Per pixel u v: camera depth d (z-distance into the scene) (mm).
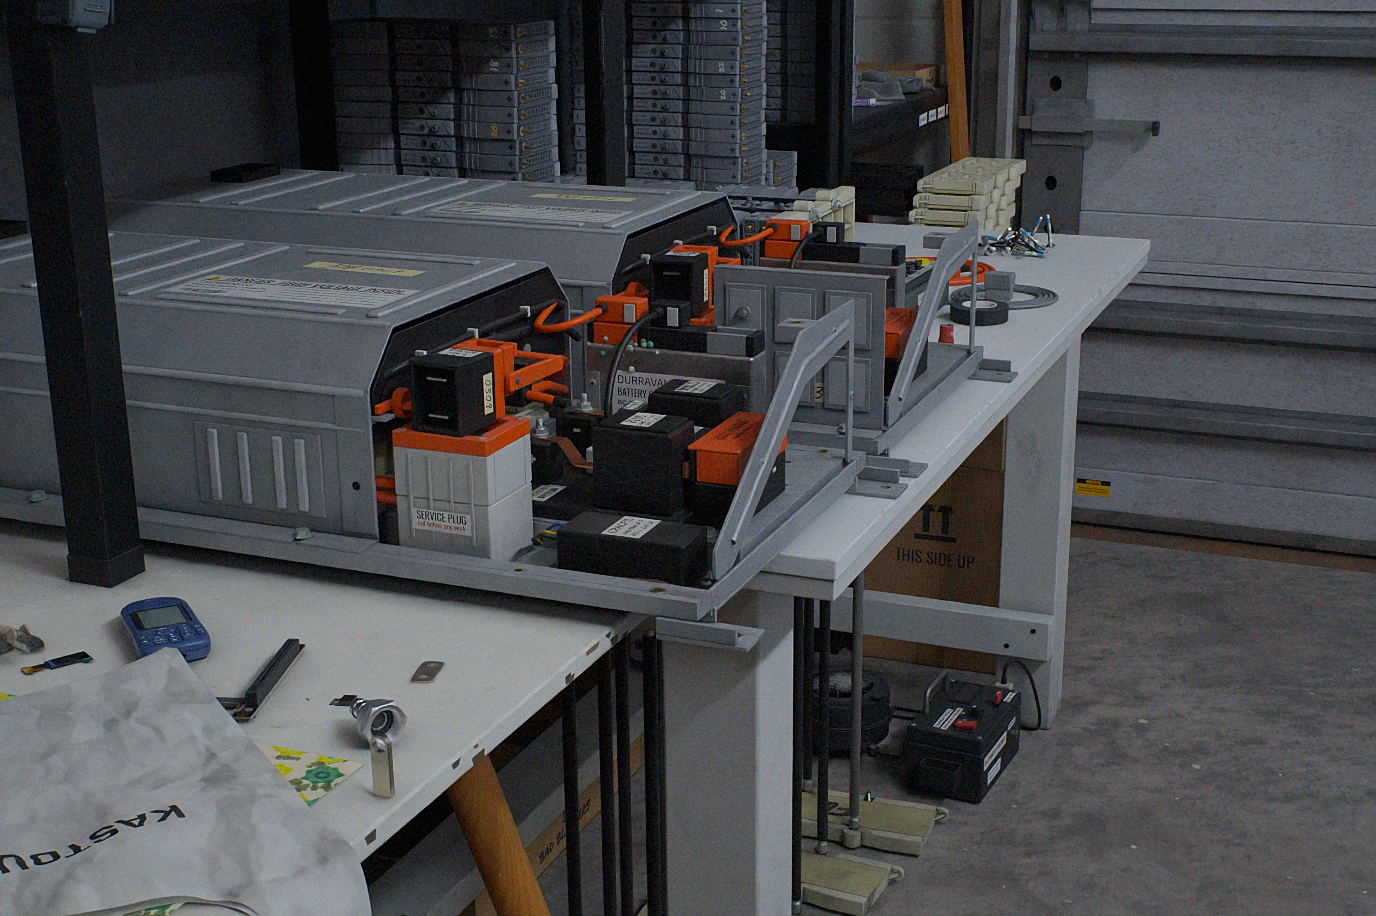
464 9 2703
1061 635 2859
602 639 1271
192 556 1432
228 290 1484
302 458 1370
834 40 2787
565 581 1287
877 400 1632
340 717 1145
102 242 1319
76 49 1273
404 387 1362
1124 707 2927
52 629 1290
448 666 1220
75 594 1356
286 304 1419
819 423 1660
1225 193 3495
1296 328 3449
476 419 1337
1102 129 3508
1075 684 3015
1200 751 2774
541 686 1190
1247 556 3585
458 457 1327
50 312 1316
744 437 1386
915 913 2339
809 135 2911
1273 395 3562
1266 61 3385
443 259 1592
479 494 1329
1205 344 3587
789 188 2537
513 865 1439
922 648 3086
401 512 1361
